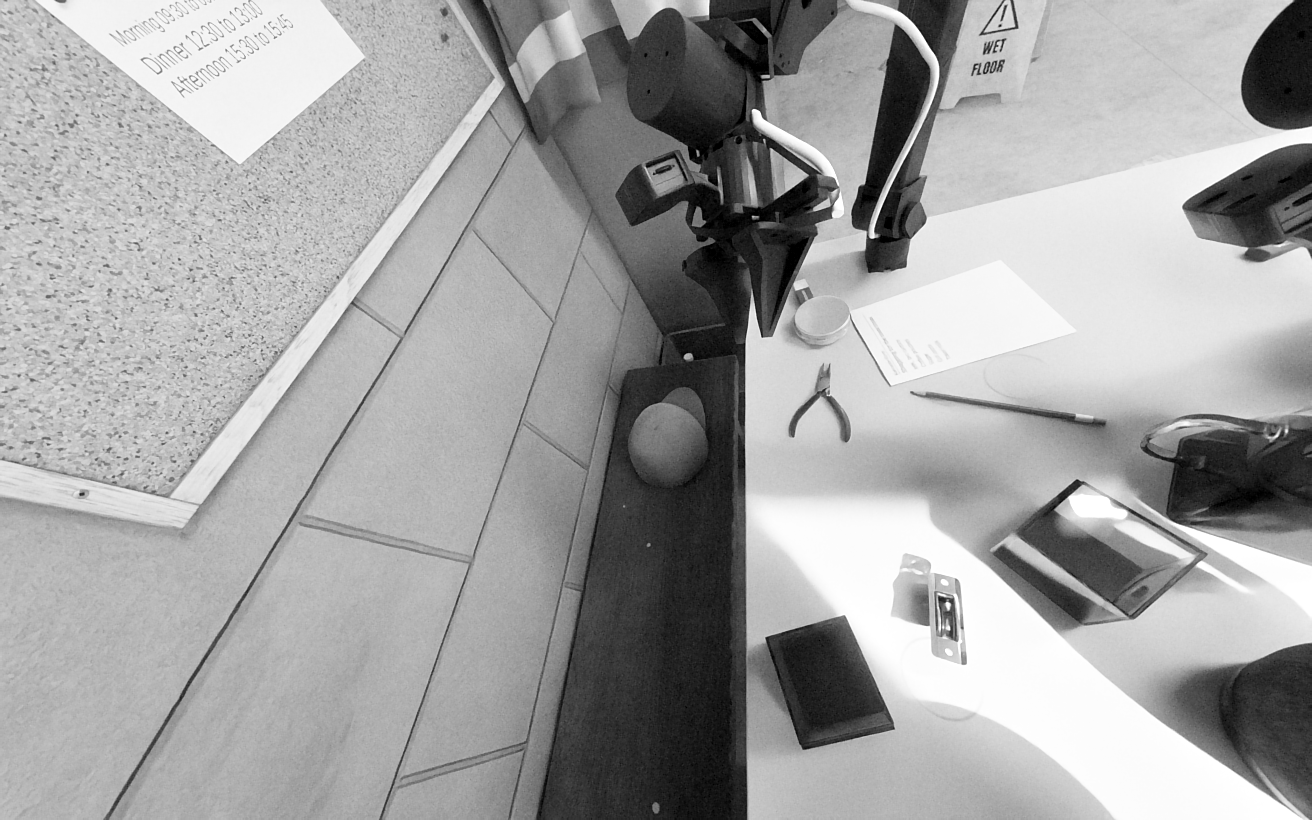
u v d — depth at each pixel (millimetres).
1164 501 380
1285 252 450
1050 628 362
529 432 755
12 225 279
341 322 473
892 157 496
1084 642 350
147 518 313
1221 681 316
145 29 345
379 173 519
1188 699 316
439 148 611
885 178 515
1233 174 247
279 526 402
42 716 280
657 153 937
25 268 281
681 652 709
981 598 388
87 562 301
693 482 875
